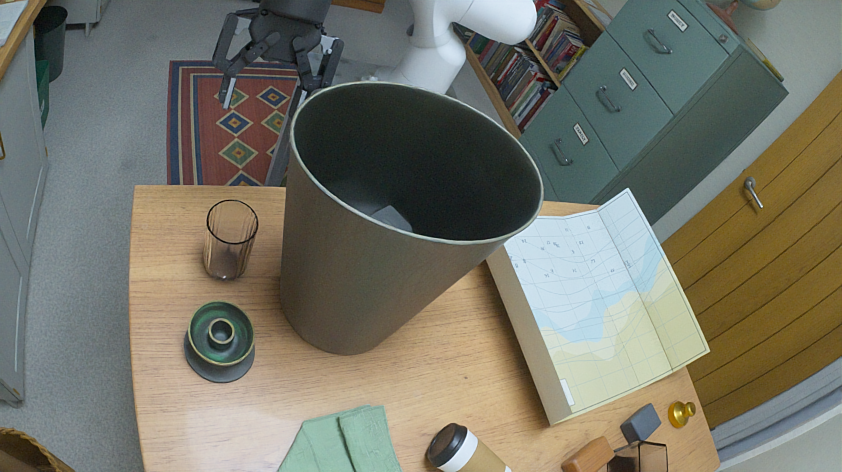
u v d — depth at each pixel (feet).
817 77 4.243
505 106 8.671
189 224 2.031
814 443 1.825
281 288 1.924
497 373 2.330
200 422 1.587
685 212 6.460
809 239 4.262
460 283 2.556
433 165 1.925
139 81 5.584
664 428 2.615
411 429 1.969
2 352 2.446
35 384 3.087
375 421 1.894
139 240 1.863
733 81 4.169
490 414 2.177
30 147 3.275
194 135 5.526
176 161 5.196
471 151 1.838
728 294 5.348
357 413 1.845
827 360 3.947
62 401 3.174
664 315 2.909
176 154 5.248
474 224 1.907
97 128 4.876
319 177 1.808
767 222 4.802
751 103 4.645
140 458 3.316
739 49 3.709
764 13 4.797
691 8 4.067
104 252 4.180
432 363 2.206
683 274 5.977
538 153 6.368
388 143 1.838
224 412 1.657
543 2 7.775
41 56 4.308
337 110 1.561
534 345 2.176
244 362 1.796
